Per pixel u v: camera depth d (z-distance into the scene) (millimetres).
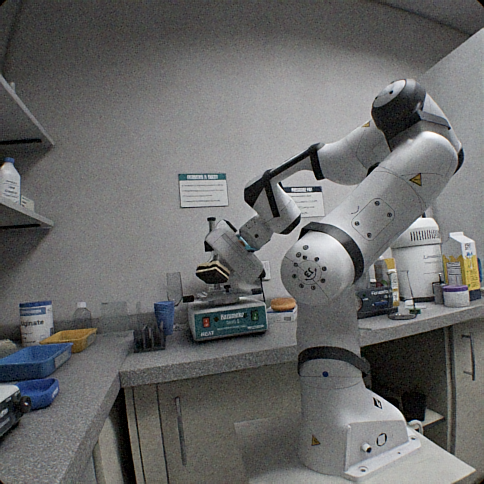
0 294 1047
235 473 700
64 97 1184
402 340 1120
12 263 1071
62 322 1083
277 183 773
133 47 1281
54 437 345
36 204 1116
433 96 1490
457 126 1373
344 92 1527
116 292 1156
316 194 1411
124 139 1228
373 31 1645
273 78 1433
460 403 891
